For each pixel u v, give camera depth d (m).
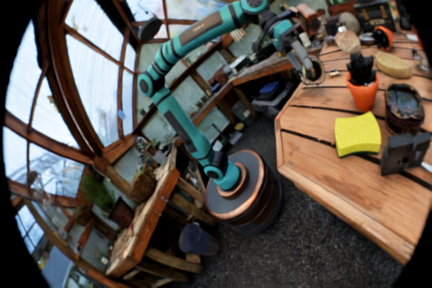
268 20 0.239
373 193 0.069
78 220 0.459
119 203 0.802
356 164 0.115
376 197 0.062
